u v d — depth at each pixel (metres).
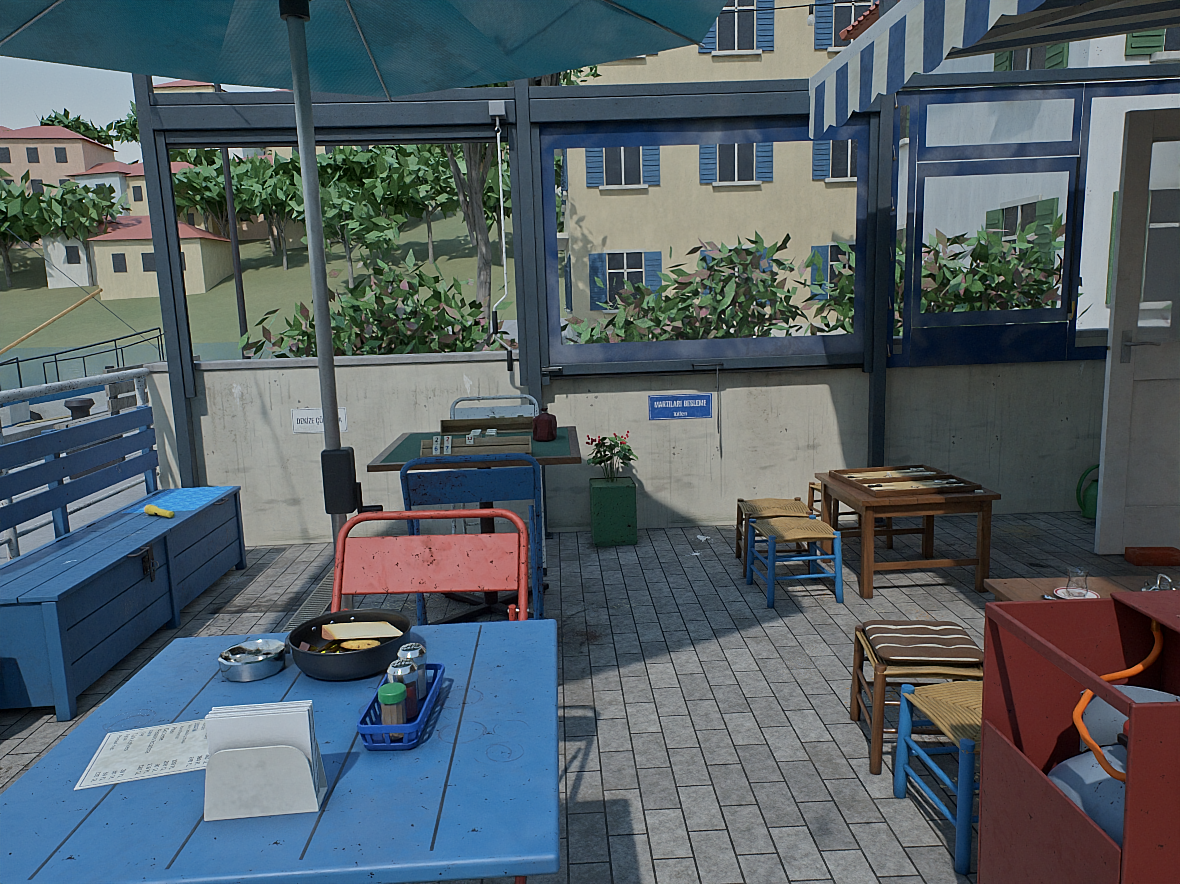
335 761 1.149
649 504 4.981
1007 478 5.041
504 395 4.486
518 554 2.016
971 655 2.367
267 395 4.794
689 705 2.844
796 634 3.399
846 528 4.411
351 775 1.114
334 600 1.996
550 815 1.012
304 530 4.924
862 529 3.738
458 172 17.237
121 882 0.931
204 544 4.040
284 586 4.197
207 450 4.829
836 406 4.932
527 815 1.014
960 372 4.930
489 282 17.566
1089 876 1.374
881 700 2.382
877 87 3.262
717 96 4.521
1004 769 1.617
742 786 2.374
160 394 4.770
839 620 3.529
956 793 2.017
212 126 4.447
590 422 4.890
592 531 4.764
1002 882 1.648
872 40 3.317
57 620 2.853
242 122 4.450
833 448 4.971
